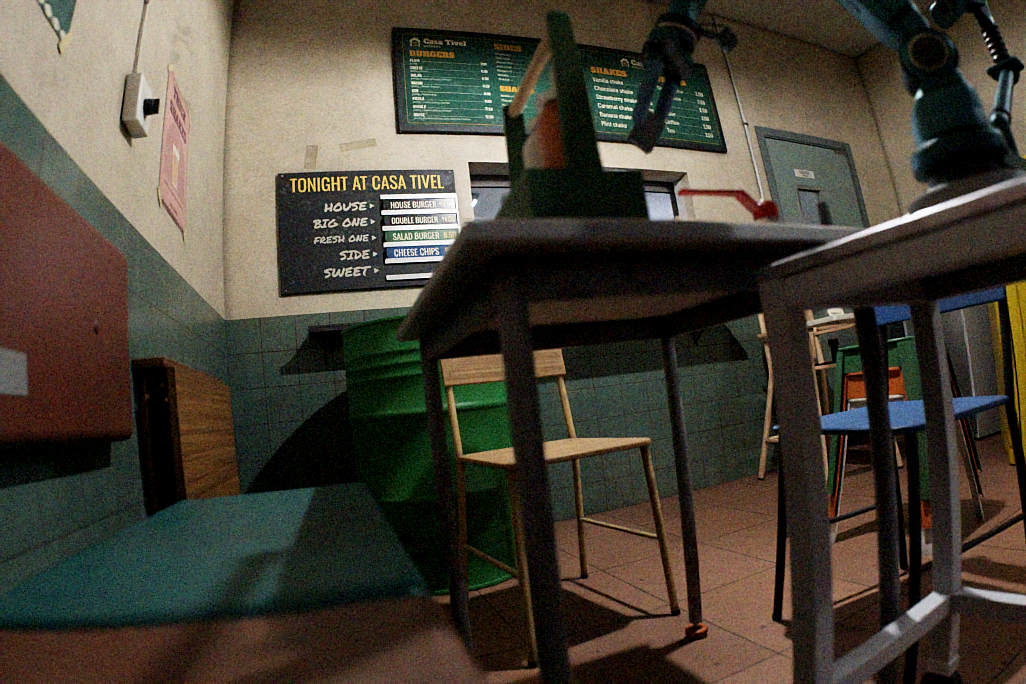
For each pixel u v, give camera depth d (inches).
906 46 19.06
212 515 27.62
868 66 146.32
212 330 75.40
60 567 16.07
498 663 44.73
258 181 90.92
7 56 19.84
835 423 39.27
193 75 63.50
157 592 13.63
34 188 21.33
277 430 87.12
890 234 16.49
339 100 97.17
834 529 60.84
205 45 69.68
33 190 21.24
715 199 120.97
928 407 26.66
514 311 20.77
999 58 25.72
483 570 66.86
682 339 112.94
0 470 19.87
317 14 97.83
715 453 112.12
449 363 61.17
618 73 116.11
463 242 19.51
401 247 96.47
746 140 127.16
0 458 20.02
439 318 33.72
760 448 116.09
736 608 48.45
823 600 20.32
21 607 11.41
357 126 97.64
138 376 41.52
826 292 19.38
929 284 26.22
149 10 42.57
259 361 87.59
